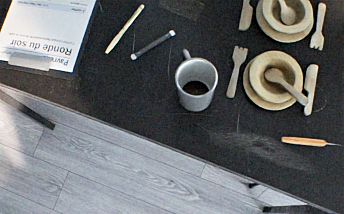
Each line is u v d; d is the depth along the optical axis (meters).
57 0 0.673
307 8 0.632
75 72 0.663
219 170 1.393
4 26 0.671
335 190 0.644
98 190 1.394
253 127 0.654
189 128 0.655
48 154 1.406
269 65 0.641
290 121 0.654
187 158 1.398
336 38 0.664
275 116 0.655
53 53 0.665
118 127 0.665
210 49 0.665
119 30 0.670
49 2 0.673
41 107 1.420
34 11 0.672
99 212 1.388
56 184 1.398
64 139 1.409
